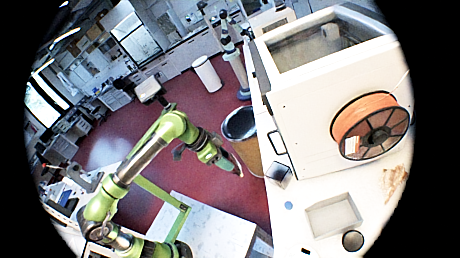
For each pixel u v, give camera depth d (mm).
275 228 612
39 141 5148
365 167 593
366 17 431
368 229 456
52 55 5296
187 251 669
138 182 587
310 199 623
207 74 3369
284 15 1426
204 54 5168
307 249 495
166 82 5909
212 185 1998
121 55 5804
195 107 3569
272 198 698
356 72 359
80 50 5660
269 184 748
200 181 2127
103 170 1628
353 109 385
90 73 6352
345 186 589
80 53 5737
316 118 456
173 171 2502
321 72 369
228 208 1705
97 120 7400
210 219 768
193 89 4296
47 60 5411
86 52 6051
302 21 615
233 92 3247
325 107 429
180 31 4928
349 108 396
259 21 1603
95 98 7014
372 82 370
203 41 4907
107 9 4986
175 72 5687
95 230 333
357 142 400
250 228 660
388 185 489
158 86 562
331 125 448
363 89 385
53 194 1916
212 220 760
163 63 5485
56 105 6103
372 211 486
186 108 3740
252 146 1430
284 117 459
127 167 365
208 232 728
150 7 5024
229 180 1935
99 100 7173
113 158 3810
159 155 2971
